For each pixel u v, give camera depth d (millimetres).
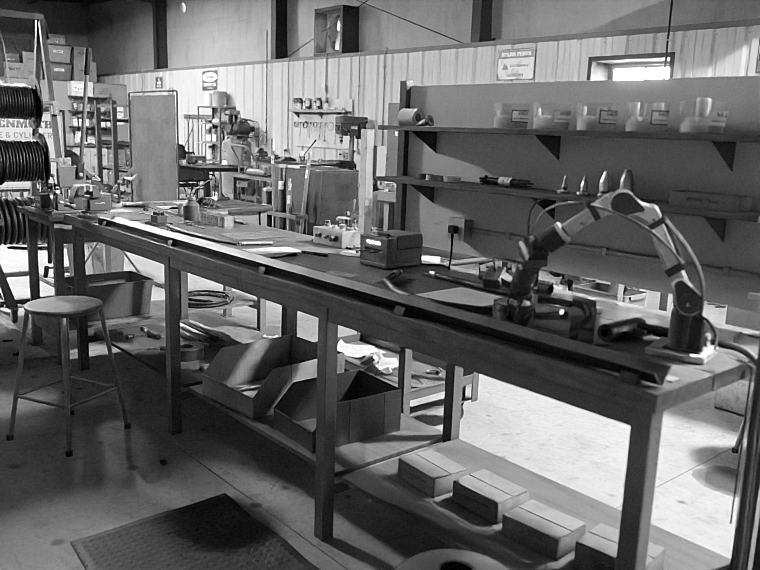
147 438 3505
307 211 7544
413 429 3141
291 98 12536
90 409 3833
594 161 2483
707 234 2222
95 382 3611
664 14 7893
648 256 2354
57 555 2541
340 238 3382
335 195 7451
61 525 2729
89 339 4417
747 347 1984
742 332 2138
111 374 4373
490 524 2399
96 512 2828
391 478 2693
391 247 2908
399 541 2699
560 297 2520
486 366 2006
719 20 7475
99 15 18949
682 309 1843
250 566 2499
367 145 6345
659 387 1640
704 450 3583
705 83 2181
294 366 3295
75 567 2476
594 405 1762
